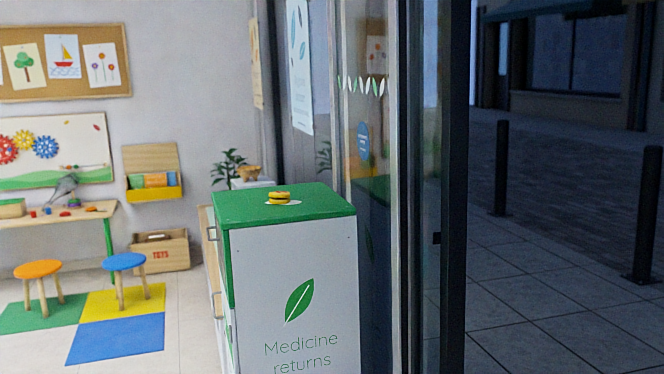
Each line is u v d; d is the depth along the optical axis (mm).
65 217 3784
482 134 10466
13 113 3940
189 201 4403
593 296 3495
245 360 1776
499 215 5246
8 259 4133
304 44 2415
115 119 4129
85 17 3935
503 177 5185
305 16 2350
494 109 15019
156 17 4059
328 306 1815
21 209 3821
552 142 9281
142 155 4221
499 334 3070
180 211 4400
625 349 2872
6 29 3810
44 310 3442
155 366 2872
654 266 3936
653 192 3534
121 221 4295
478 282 3769
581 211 5316
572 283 3698
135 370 2842
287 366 1821
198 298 3678
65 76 3968
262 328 1769
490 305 3425
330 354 1854
